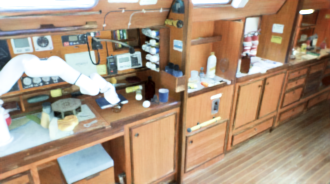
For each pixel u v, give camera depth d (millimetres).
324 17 3554
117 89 2164
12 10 1228
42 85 1730
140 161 1908
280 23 2669
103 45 1916
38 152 1395
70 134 1531
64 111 1682
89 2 1435
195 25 2172
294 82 2925
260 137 2994
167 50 1885
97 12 1482
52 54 1723
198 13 1996
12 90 1632
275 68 2548
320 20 3604
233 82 2246
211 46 2384
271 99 2746
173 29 1811
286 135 3044
